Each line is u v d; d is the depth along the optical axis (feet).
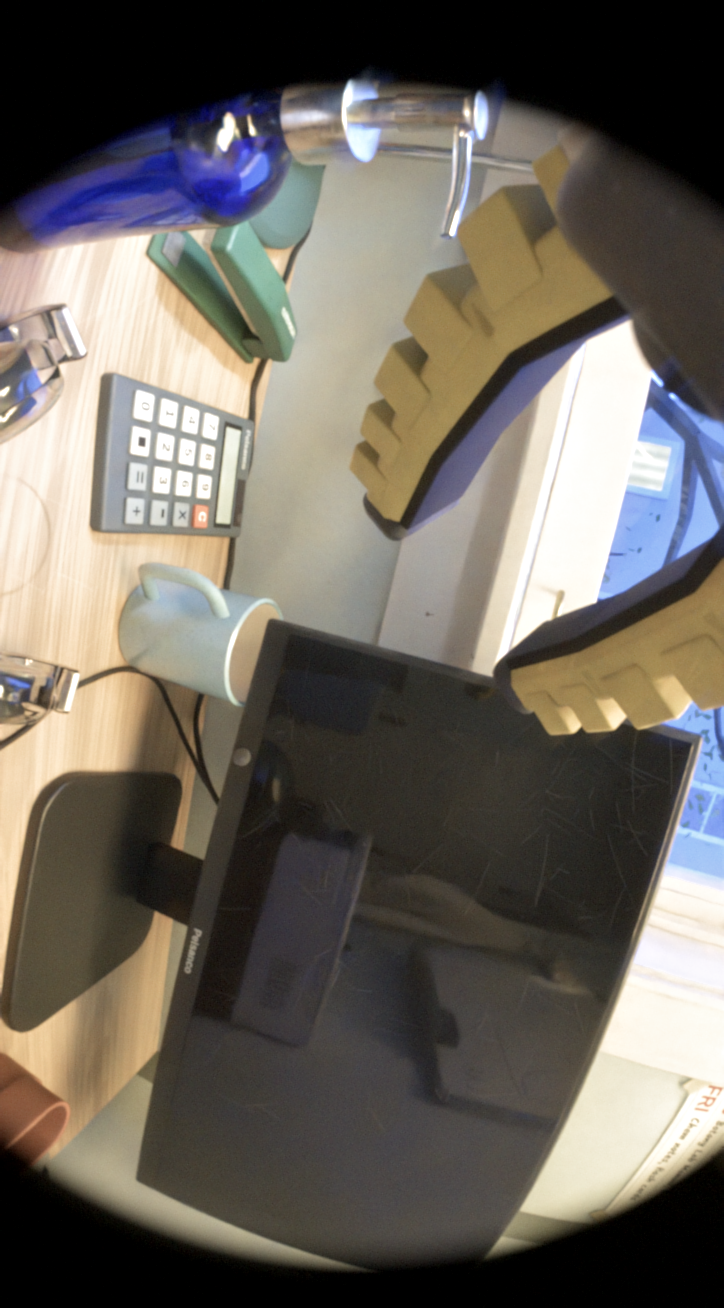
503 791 1.071
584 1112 1.485
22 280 0.731
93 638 1.135
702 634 0.226
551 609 1.697
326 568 1.575
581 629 0.307
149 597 1.175
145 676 1.328
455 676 1.099
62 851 1.144
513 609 1.270
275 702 1.168
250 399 1.426
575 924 1.034
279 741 1.163
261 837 1.163
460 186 0.460
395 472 0.330
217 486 1.320
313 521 1.573
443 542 1.416
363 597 1.548
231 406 1.367
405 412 0.289
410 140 1.358
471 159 1.054
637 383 1.544
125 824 1.350
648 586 0.270
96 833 1.246
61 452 0.923
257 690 1.179
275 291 1.092
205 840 1.810
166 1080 1.192
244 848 1.170
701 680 0.237
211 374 1.252
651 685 0.265
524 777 1.064
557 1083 1.024
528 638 0.381
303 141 0.473
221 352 1.261
